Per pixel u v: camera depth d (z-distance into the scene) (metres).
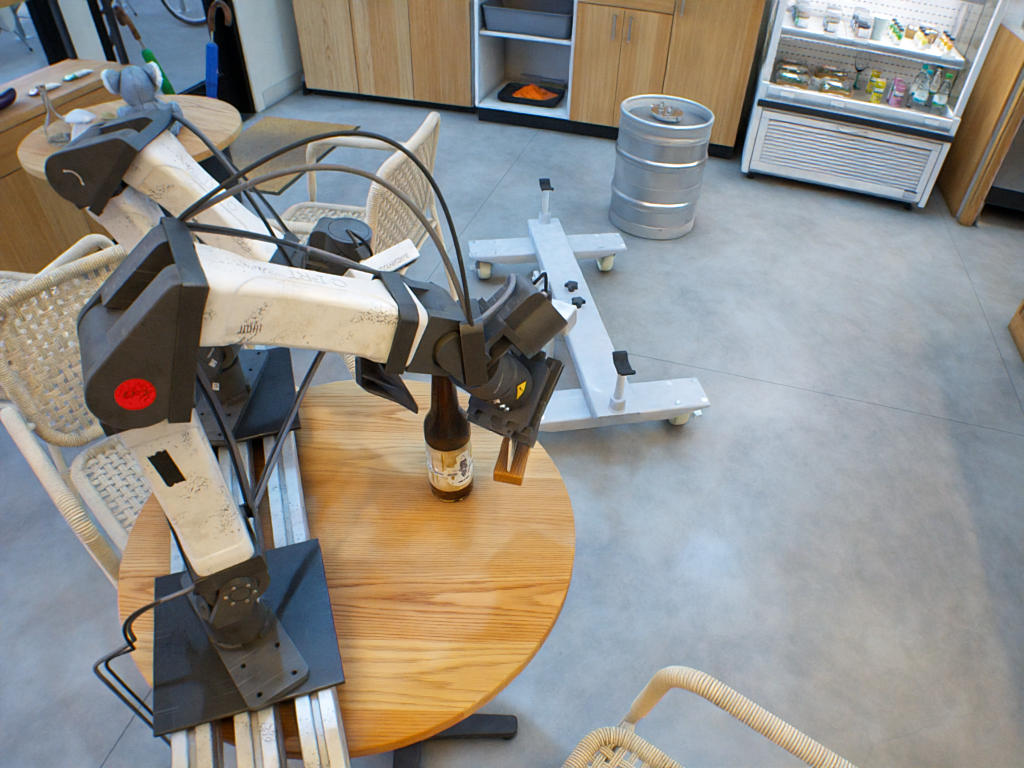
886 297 2.808
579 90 3.584
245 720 0.649
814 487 1.995
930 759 1.422
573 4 3.651
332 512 0.896
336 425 1.012
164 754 1.310
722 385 2.301
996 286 2.972
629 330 2.485
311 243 0.779
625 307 2.589
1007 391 2.408
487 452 0.997
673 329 2.510
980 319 2.753
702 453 2.063
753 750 1.422
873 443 2.151
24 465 1.818
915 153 3.233
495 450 1.001
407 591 0.820
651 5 3.215
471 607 0.812
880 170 3.331
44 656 1.429
